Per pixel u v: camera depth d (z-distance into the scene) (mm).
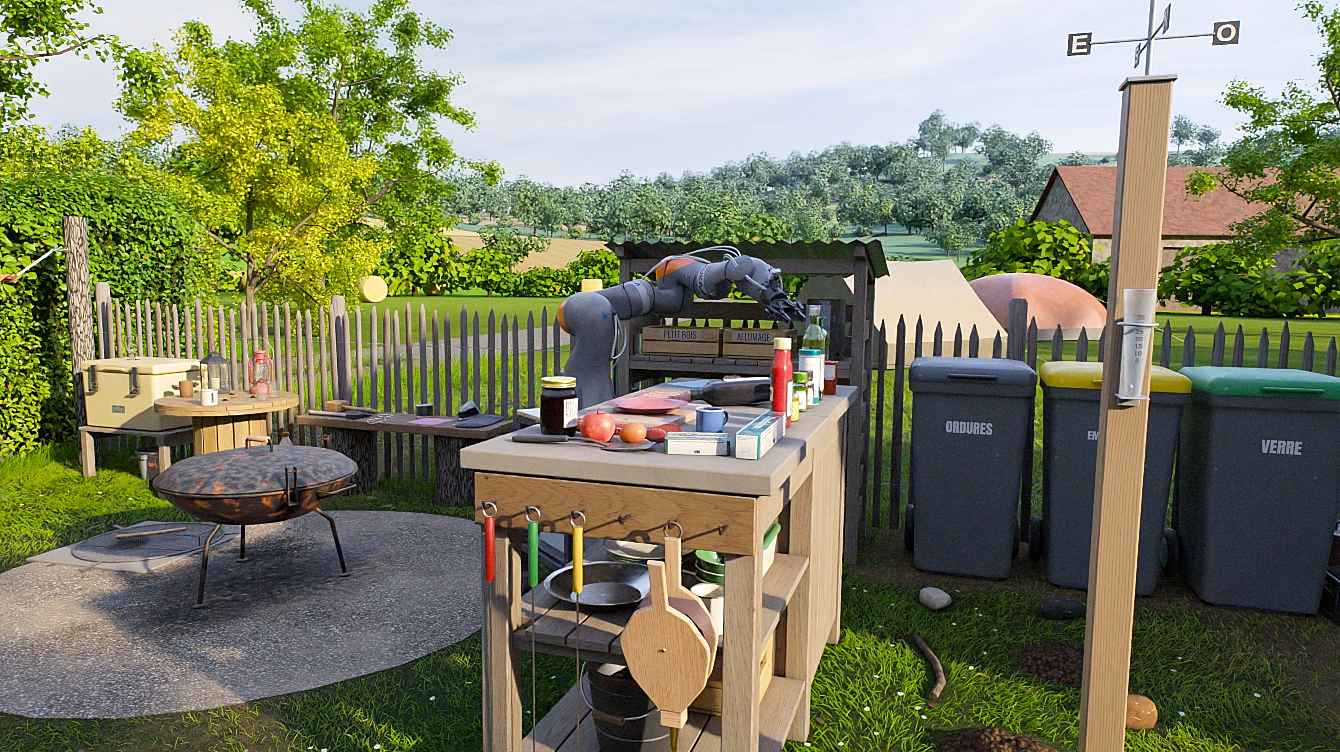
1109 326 1359
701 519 1495
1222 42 1280
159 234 6177
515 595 1695
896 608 3119
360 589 3233
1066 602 3053
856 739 2212
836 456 2606
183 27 25298
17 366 5347
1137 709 2278
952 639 2804
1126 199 1315
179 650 2688
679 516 1508
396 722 2269
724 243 3571
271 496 2995
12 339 5398
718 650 1596
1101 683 1396
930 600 3108
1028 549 3705
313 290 18030
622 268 3808
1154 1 1299
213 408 4410
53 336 5619
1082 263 48124
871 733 2230
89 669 2553
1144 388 1333
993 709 2339
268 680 2492
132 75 14512
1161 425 3113
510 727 1701
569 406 1744
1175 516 3687
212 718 2282
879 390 4035
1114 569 1372
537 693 2437
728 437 1634
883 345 4008
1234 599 3138
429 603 3100
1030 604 3166
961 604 3168
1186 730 2285
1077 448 3223
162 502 4479
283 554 3637
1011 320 3855
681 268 3159
